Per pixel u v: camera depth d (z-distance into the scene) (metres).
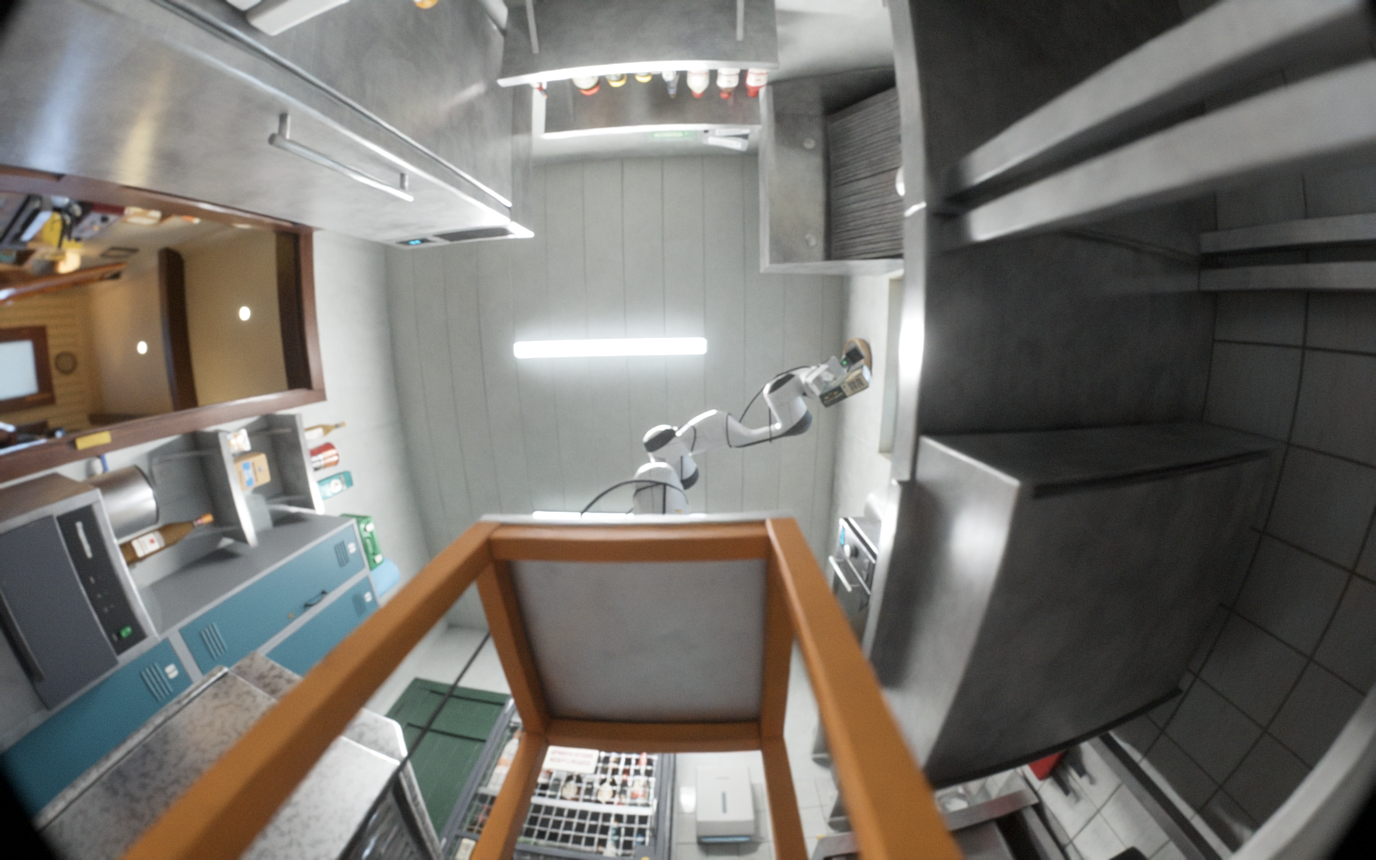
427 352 2.222
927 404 0.403
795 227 1.629
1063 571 0.272
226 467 1.018
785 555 0.320
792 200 1.607
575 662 0.432
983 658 0.289
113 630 0.400
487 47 0.856
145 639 0.480
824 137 1.550
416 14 0.567
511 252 2.110
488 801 1.137
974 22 0.318
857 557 1.069
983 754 0.321
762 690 0.426
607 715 0.451
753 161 2.007
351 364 1.891
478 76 0.843
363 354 1.983
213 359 2.243
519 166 1.149
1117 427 0.386
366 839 0.426
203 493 1.020
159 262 1.898
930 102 0.341
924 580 0.365
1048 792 0.556
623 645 0.425
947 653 0.309
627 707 0.446
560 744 0.425
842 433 2.207
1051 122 0.205
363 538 1.500
